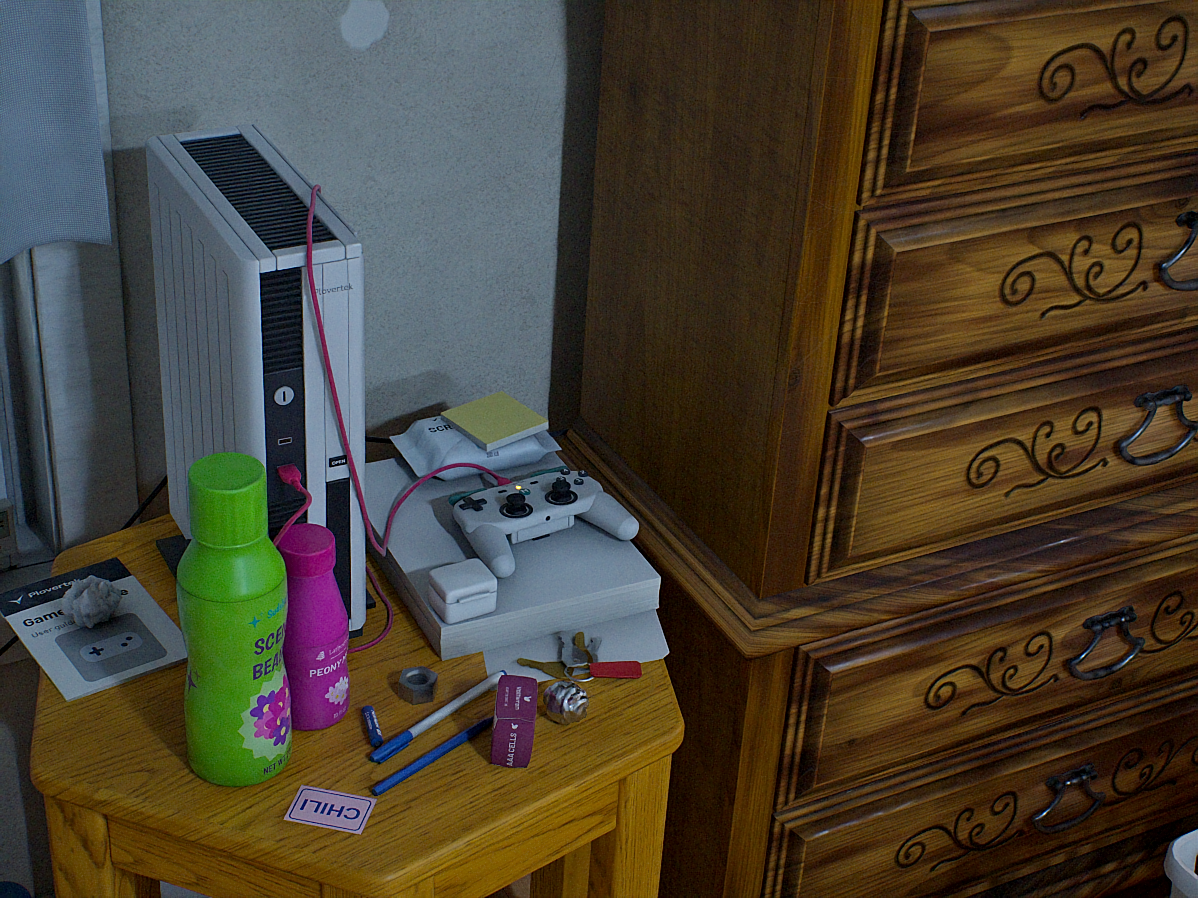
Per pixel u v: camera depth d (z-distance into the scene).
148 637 1.696
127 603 1.737
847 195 1.638
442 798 1.548
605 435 2.057
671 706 1.664
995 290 1.747
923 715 2.003
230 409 1.579
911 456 1.802
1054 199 1.737
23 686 2.034
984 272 1.729
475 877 1.563
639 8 1.810
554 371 2.162
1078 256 1.776
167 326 1.713
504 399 1.947
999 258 1.729
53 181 1.694
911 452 1.799
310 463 1.585
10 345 1.921
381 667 1.686
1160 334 1.918
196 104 1.808
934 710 2.008
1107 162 1.752
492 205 2.017
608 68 1.888
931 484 1.834
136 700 1.629
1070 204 1.747
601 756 1.603
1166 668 2.171
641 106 1.844
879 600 1.885
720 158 1.734
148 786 1.539
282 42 1.818
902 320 1.710
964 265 1.713
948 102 1.611
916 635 1.944
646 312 1.919
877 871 2.099
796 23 1.585
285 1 1.800
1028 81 1.642
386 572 1.797
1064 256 1.767
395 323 2.031
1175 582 2.098
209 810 1.520
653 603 1.779
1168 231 1.817
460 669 1.691
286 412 1.552
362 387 1.579
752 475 1.796
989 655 2.006
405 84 1.900
